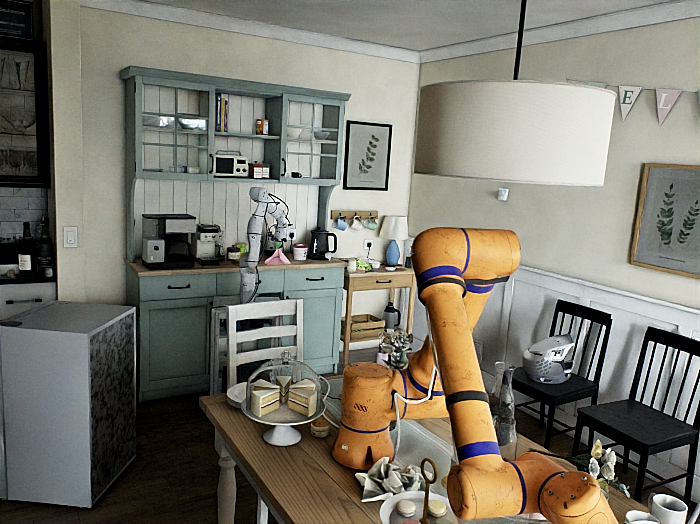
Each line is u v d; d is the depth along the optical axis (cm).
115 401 287.0
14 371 260.7
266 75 433.8
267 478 170.6
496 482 111.5
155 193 406.1
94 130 382.0
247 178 415.4
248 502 284.5
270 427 202.3
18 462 268.6
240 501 284.9
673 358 316.9
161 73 363.7
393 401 178.5
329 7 364.4
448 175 131.4
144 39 387.1
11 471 269.7
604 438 355.6
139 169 368.4
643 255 330.0
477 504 109.5
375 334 490.4
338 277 442.8
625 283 341.5
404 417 182.5
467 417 119.1
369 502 162.0
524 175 124.4
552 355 337.1
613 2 315.0
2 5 322.5
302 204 465.2
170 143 405.0
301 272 425.9
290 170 454.5
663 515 151.6
